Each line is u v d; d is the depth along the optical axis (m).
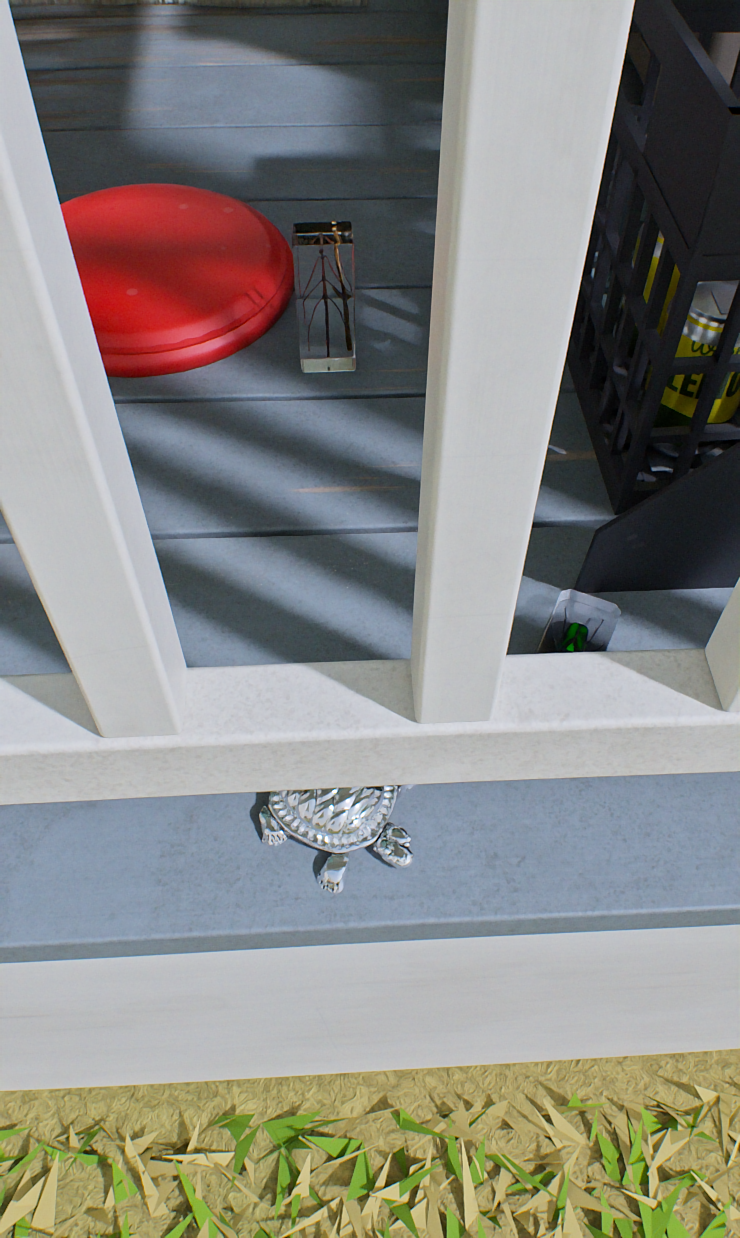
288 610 0.636
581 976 0.628
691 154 0.523
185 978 0.584
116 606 0.334
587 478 0.714
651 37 0.564
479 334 0.253
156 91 1.061
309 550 0.668
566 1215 0.729
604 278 0.703
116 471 0.303
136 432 0.735
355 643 0.621
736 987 0.669
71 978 0.572
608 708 0.418
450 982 0.623
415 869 0.530
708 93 0.493
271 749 0.413
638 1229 0.737
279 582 0.650
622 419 0.668
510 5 0.191
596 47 0.198
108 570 0.319
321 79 1.083
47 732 0.406
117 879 0.524
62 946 0.506
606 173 0.678
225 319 0.781
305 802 0.527
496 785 0.561
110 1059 0.725
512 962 0.597
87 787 0.429
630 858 0.536
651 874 0.531
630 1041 0.773
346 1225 0.730
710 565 0.626
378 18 1.183
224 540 0.672
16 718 0.410
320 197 0.939
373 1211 0.738
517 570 0.331
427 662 0.372
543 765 0.439
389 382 0.776
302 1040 0.713
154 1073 0.766
